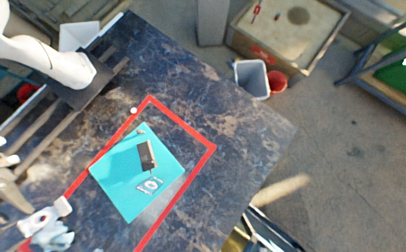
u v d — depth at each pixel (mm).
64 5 1463
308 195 1454
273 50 1420
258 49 1495
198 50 1750
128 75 723
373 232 1396
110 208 610
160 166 639
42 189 622
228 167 644
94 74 695
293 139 1558
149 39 762
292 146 1544
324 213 1425
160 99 701
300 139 1559
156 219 604
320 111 1618
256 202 1439
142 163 615
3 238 587
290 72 1471
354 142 1557
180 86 714
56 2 1412
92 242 586
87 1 1602
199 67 734
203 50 1751
